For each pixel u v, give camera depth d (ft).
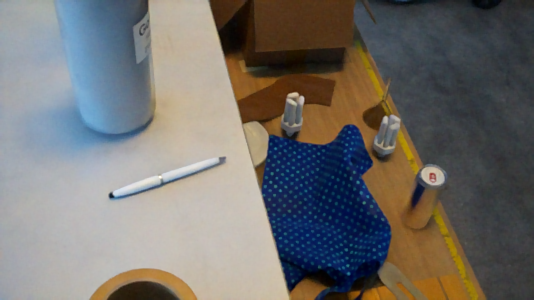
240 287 2.150
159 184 2.367
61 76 2.689
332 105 5.015
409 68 9.288
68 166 2.403
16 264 2.137
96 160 2.431
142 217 2.290
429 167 4.075
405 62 9.362
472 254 7.400
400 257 4.206
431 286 4.085
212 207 2.341
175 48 2.852
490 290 7.126
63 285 2.103
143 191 2.360
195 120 2.597
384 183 4.577
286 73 5.197
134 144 2.494
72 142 2.476
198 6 3.045
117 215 2.287
